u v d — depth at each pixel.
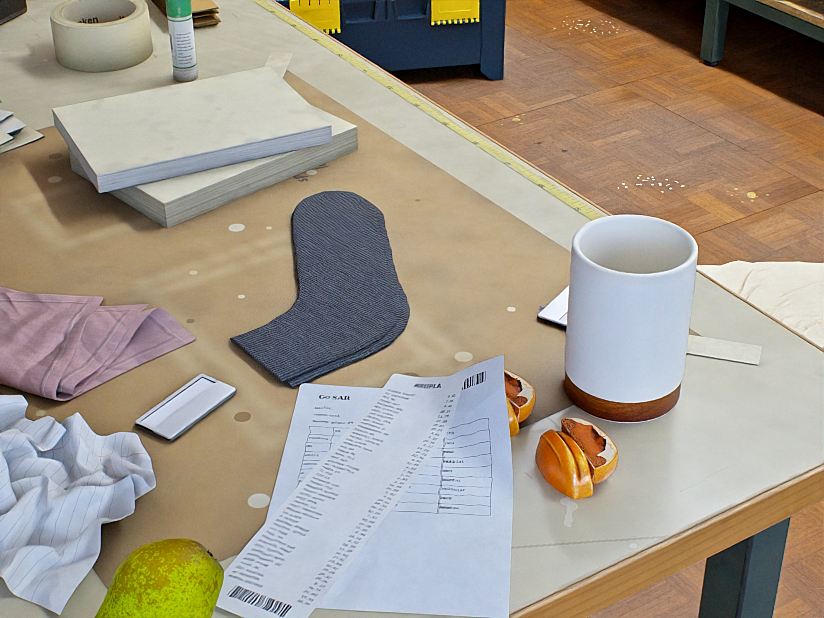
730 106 3.152
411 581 0.801
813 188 2.817
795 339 1.006
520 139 3.021
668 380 0.913
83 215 1.172
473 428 0.904
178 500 0.863
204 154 1.180
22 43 1.497
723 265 2.463
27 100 1.372
